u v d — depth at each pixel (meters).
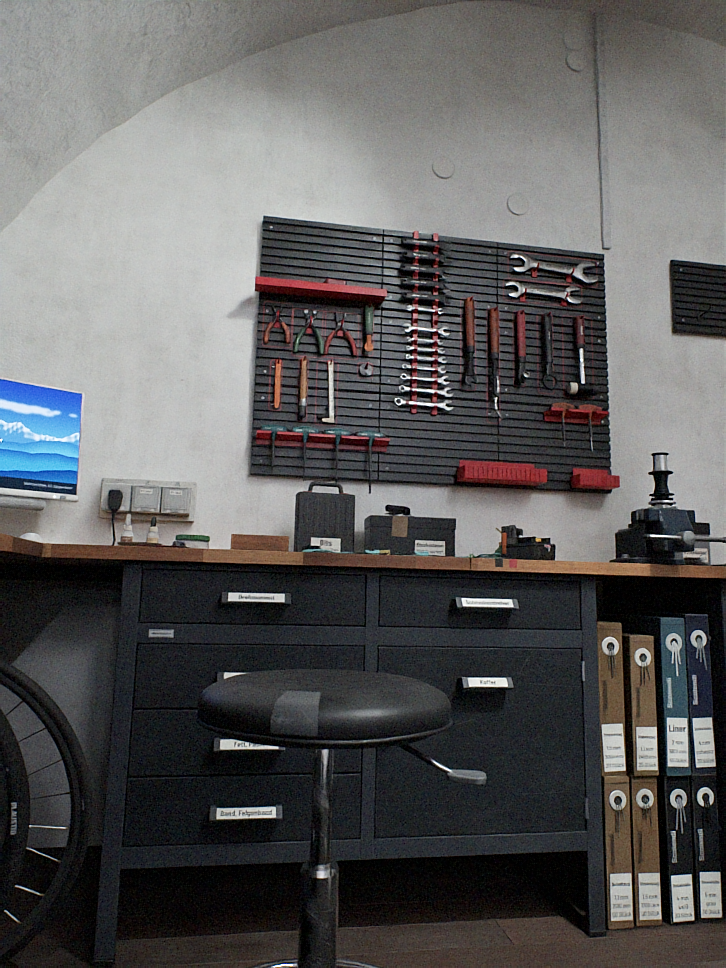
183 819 1.457
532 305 2.510
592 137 2.698
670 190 2.723
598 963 1.451
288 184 2.453
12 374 2.191
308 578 1.577
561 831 1.595
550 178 2.638
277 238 2.382
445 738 1.576
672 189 2.726
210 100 2.450
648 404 2.564
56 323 2.238
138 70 2.228
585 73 2.739
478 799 1.568
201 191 2.392
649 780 1.673
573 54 2.728
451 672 1.601
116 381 2.244
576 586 1.685
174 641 1.507
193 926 1.565
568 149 2.670
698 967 1.445
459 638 1.615
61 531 2.146
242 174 2.428
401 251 2.454
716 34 2.836
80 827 1.296
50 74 1.945
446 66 2.634
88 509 2.170
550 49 2.728
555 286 2.547
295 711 0.770
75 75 2.041
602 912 1.575
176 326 2.303
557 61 2.725
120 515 2.148
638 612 1.953
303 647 1.552
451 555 2.159
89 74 2.087
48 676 2.076
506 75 2.674
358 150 2.519
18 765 1.197
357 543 2.299
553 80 2.708
